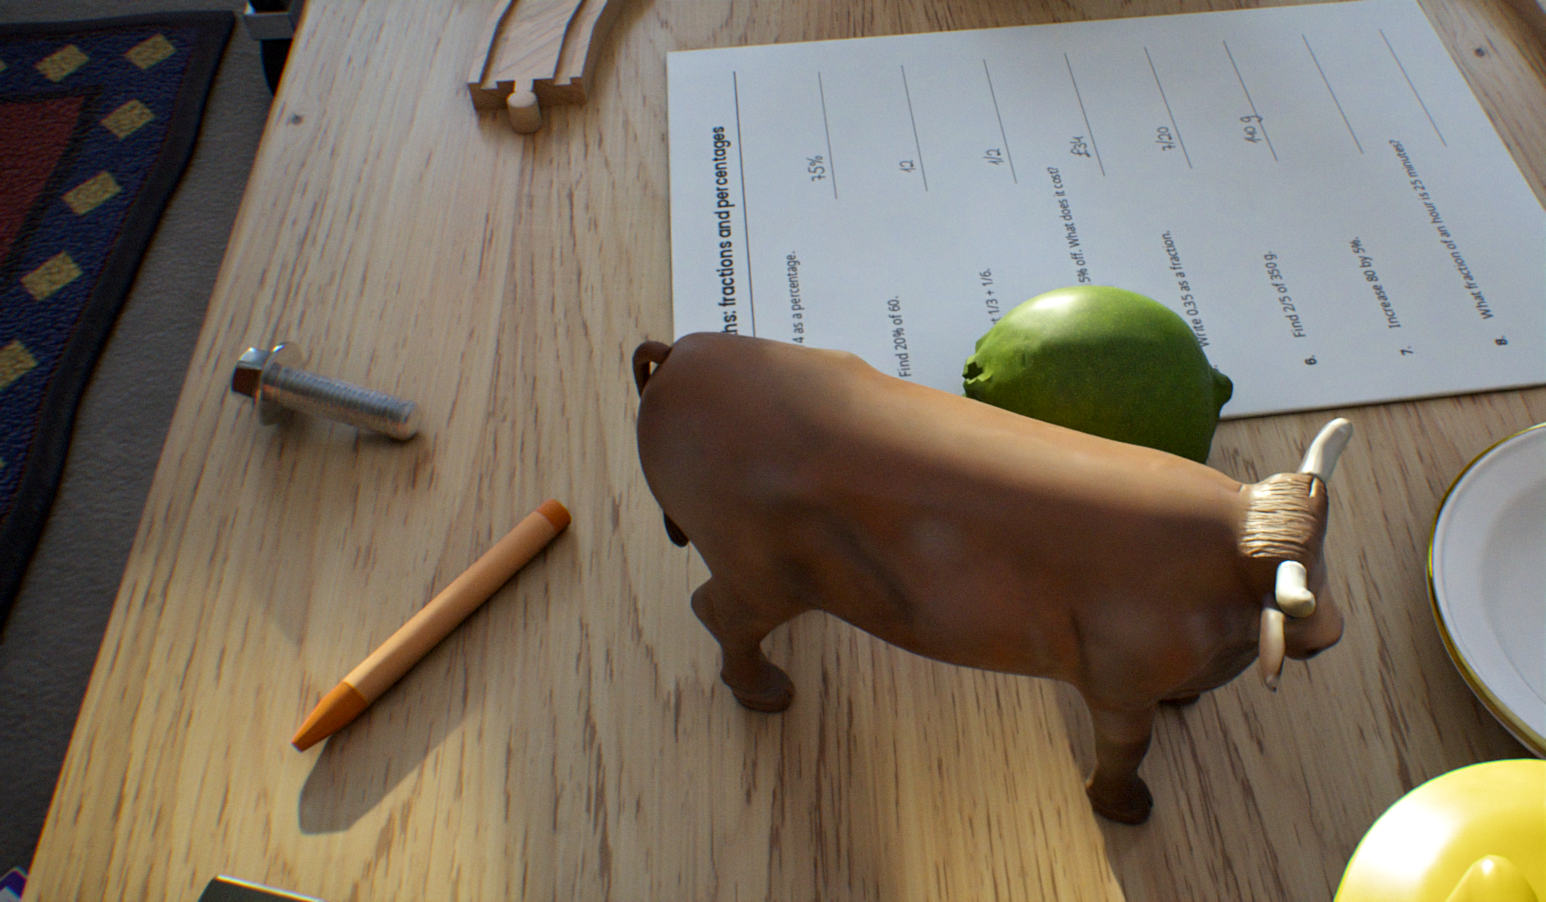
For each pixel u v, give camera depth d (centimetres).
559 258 52.2
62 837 37.7
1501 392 48.7
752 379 34.8
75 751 39.4
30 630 94.1
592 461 46.2
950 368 48.7
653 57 60.1
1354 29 61.8
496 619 42.3
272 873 37.2
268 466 45.8
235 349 49.0
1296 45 61.0
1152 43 60.9
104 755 39.3
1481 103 59.0
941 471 33.8
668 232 53.2
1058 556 33.1
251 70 133.1
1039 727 40.3
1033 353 41.5
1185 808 38.8
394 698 40.5
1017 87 58.8
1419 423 47.8
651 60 60.0
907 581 33.9
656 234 53.1
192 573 43.1
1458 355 49.5
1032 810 38.7
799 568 35.0
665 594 42.9
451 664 41.3
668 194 54.6
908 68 59.5
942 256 52.2
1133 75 59.5
